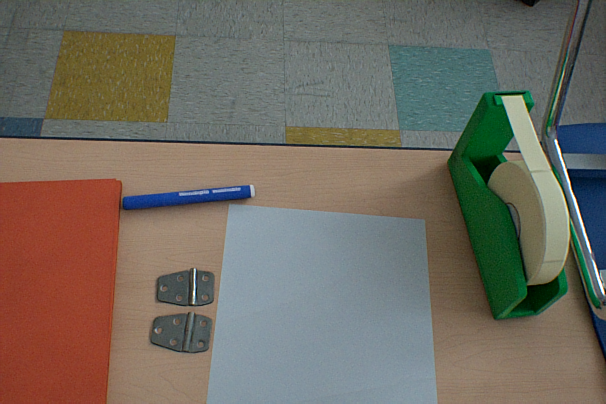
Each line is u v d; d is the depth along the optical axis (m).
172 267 0.631
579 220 0.652
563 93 0.683
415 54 1.803
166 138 1.572
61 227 0.631
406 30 1.849
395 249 0.666
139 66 1.681
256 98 1.664
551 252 0.555
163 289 0.618
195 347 0.590
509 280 0.592
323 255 0.654
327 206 0.685
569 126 0.794
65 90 1.616
